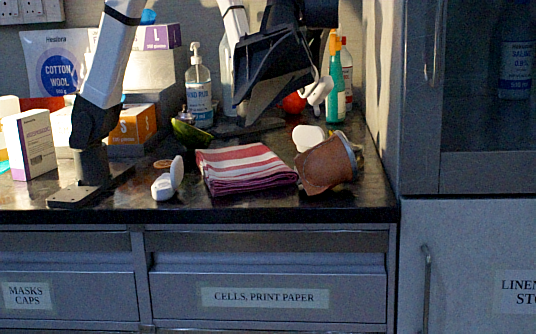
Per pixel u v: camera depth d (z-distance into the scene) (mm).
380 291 802
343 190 816
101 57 811
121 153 1065
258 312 837
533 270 763
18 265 889
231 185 819
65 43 1489
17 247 857
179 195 835
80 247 843
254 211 768
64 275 861
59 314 883
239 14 1195
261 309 835
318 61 985
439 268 780
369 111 1182
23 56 1563
